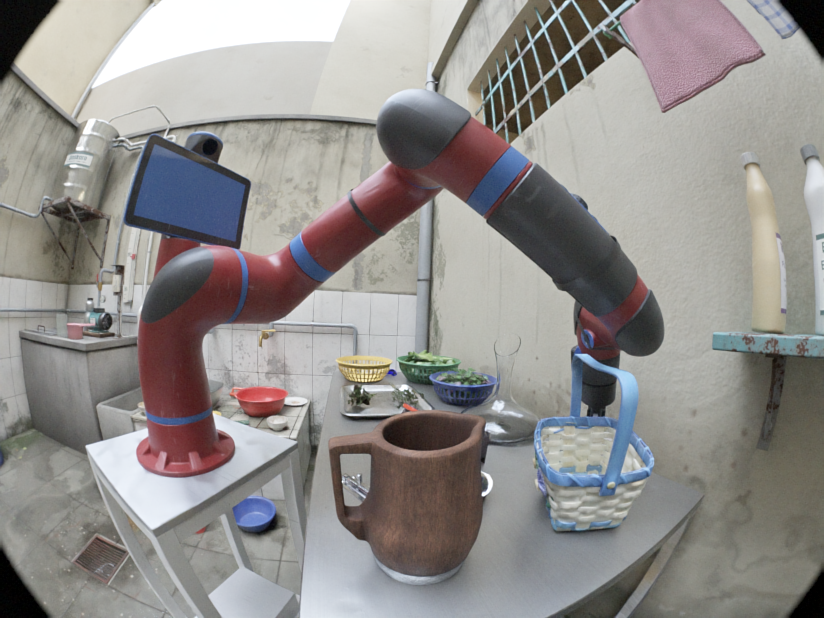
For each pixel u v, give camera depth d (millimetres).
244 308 400
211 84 1705
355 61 2101
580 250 256
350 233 448
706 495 241
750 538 115
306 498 1249
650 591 246
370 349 1933
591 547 225
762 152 154
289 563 762
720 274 285
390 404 845
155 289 282
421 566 191
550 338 746
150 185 276
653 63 213
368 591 188
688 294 351
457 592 190
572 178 641
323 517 303
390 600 178
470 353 1263
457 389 825
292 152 1760
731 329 264
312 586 182
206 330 364
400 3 2206
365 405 819
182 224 352
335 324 1830
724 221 264
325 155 1828
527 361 846
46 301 888
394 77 2213
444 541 195
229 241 459
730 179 234
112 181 1285
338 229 442
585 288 276
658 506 259
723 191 254
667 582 223
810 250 108
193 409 352
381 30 2158
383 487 216
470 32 1204
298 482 500
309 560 219
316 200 1821
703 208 302
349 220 439
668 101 221
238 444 450
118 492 188
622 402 220
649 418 411
